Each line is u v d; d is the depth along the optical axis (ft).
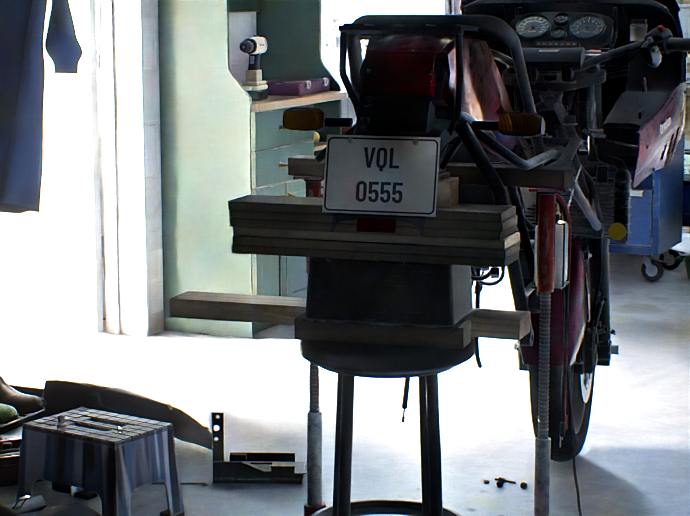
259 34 23.982
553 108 14.857
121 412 15.197
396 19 11.018
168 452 14.313
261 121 21.384
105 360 20.428
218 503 14.836
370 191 10.226
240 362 20.309
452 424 17.460
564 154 13.290
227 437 16.978
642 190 25.368
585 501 14.876
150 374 19.698
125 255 21.749
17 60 16.467
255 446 16.648
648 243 25.472
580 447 15.960
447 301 10.705
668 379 19.409
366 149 10.249
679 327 22.309
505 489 15.230
